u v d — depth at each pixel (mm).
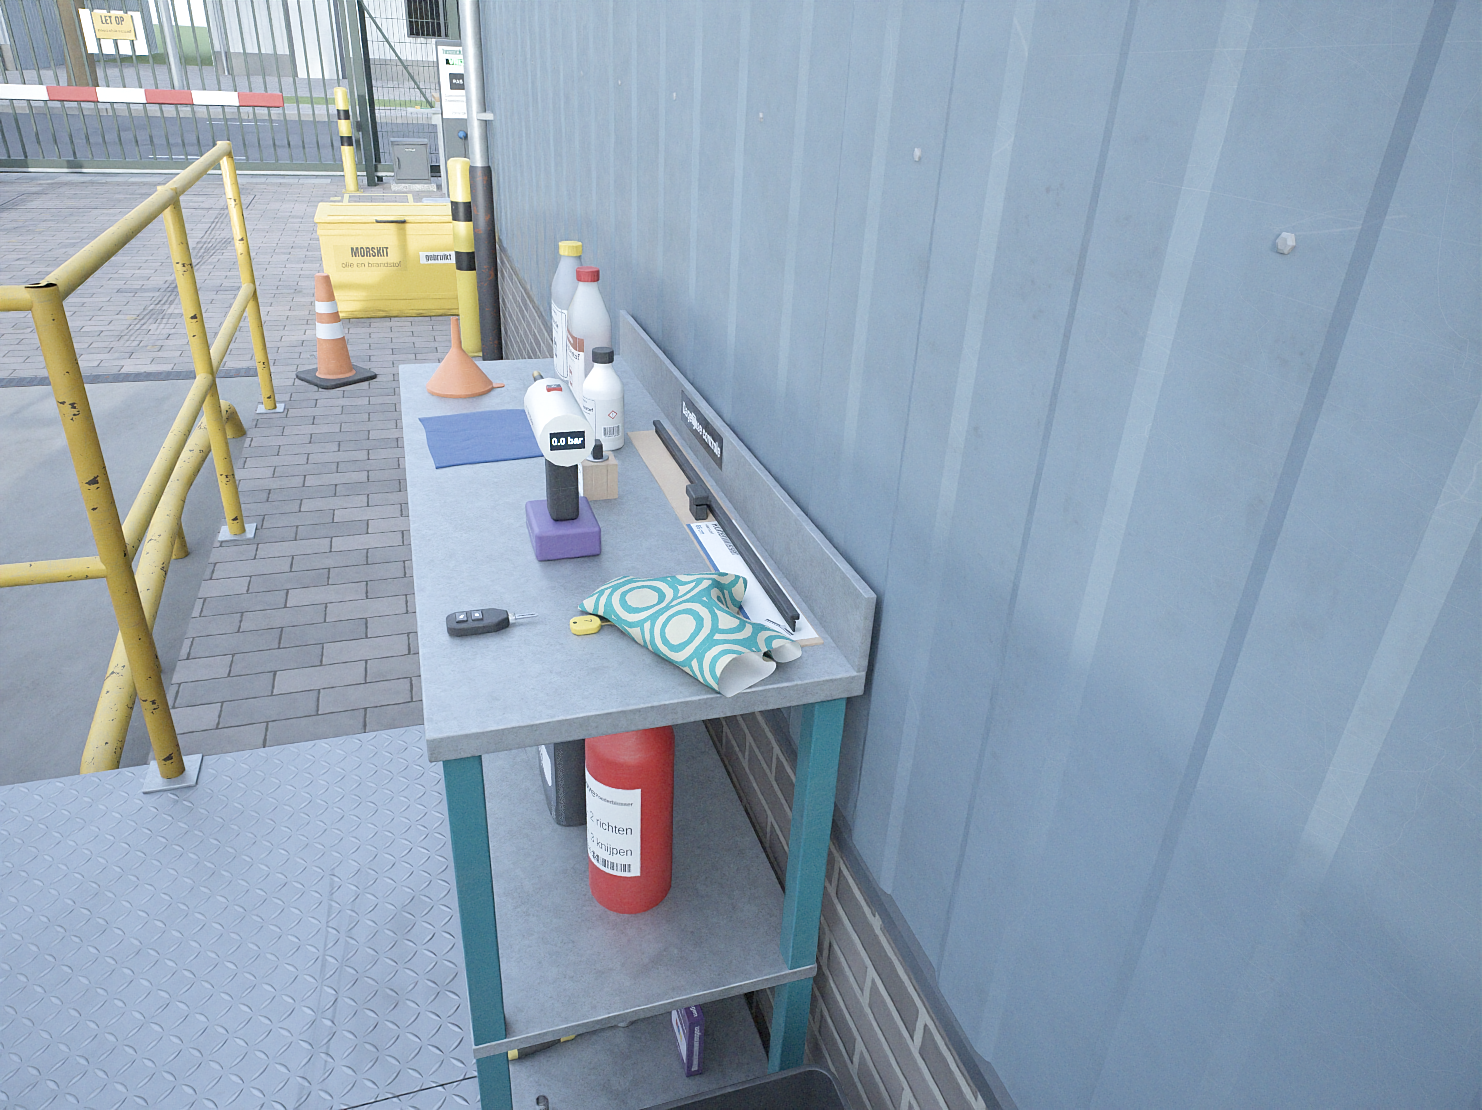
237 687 2366
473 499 1340
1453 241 415
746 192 1254
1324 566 491
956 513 838
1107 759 679
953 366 808
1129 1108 685
